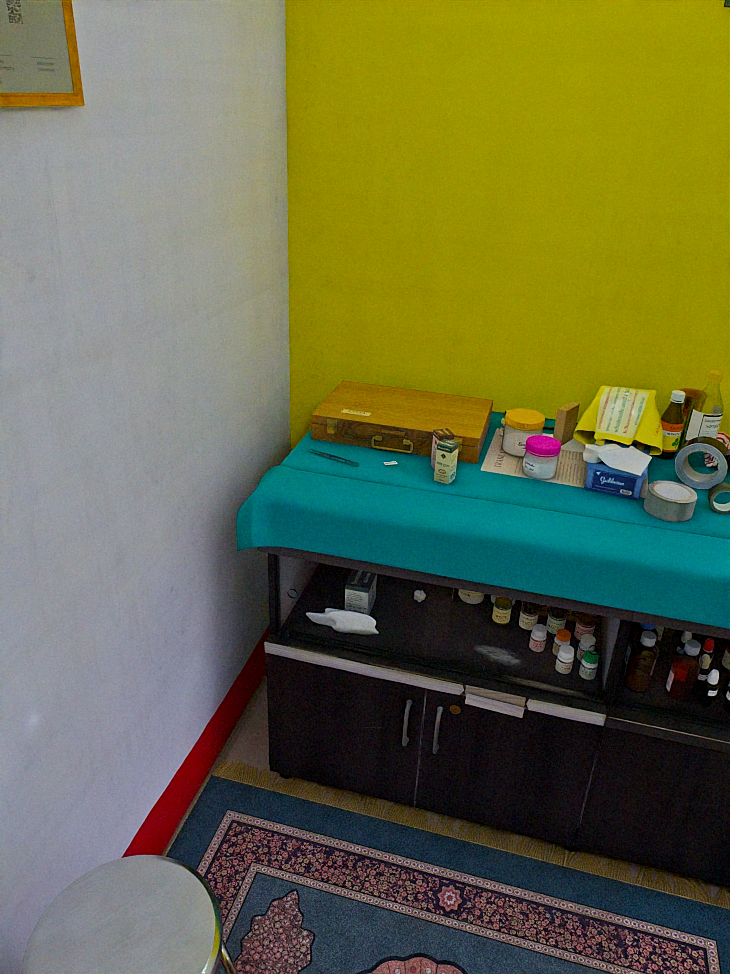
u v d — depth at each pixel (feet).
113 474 4.621
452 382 7.043
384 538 5.277
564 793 6.011
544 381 6.807
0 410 3.576
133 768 5.497
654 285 6.203
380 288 6.821
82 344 4.114
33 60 3.374
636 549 4.946
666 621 5.031
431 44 5.847
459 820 6.639
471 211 6.320
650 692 5.784
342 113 6.242
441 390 7.107
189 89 4.781
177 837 6.359
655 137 5.732
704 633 4.997
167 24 4.428
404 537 5.227
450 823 6.598
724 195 5.783
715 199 5.811
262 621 7.821
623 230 6.079
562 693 5.709
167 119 4.587
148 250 4.610
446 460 5.589
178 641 5.907
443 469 5.634
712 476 5.737
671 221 5.959
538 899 5.995
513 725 5.833
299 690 6.276
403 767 6.361
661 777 5.679
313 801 6.732
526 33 5.650
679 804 5.750
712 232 5.918
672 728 5.461
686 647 5.557
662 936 5.770
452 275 6.599
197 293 5.312
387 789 6.535
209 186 5.238
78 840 4.897
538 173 6.056
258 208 6.099
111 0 3.898
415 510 5.294
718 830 5.764
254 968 5.444
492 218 6.301
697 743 5.435
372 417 6.191
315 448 6.144
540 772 5.978
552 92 5.778
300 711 6.385
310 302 7.058
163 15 4.374
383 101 6.119
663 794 5.748
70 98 3.631
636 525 5.247
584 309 6.434
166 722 5.925
